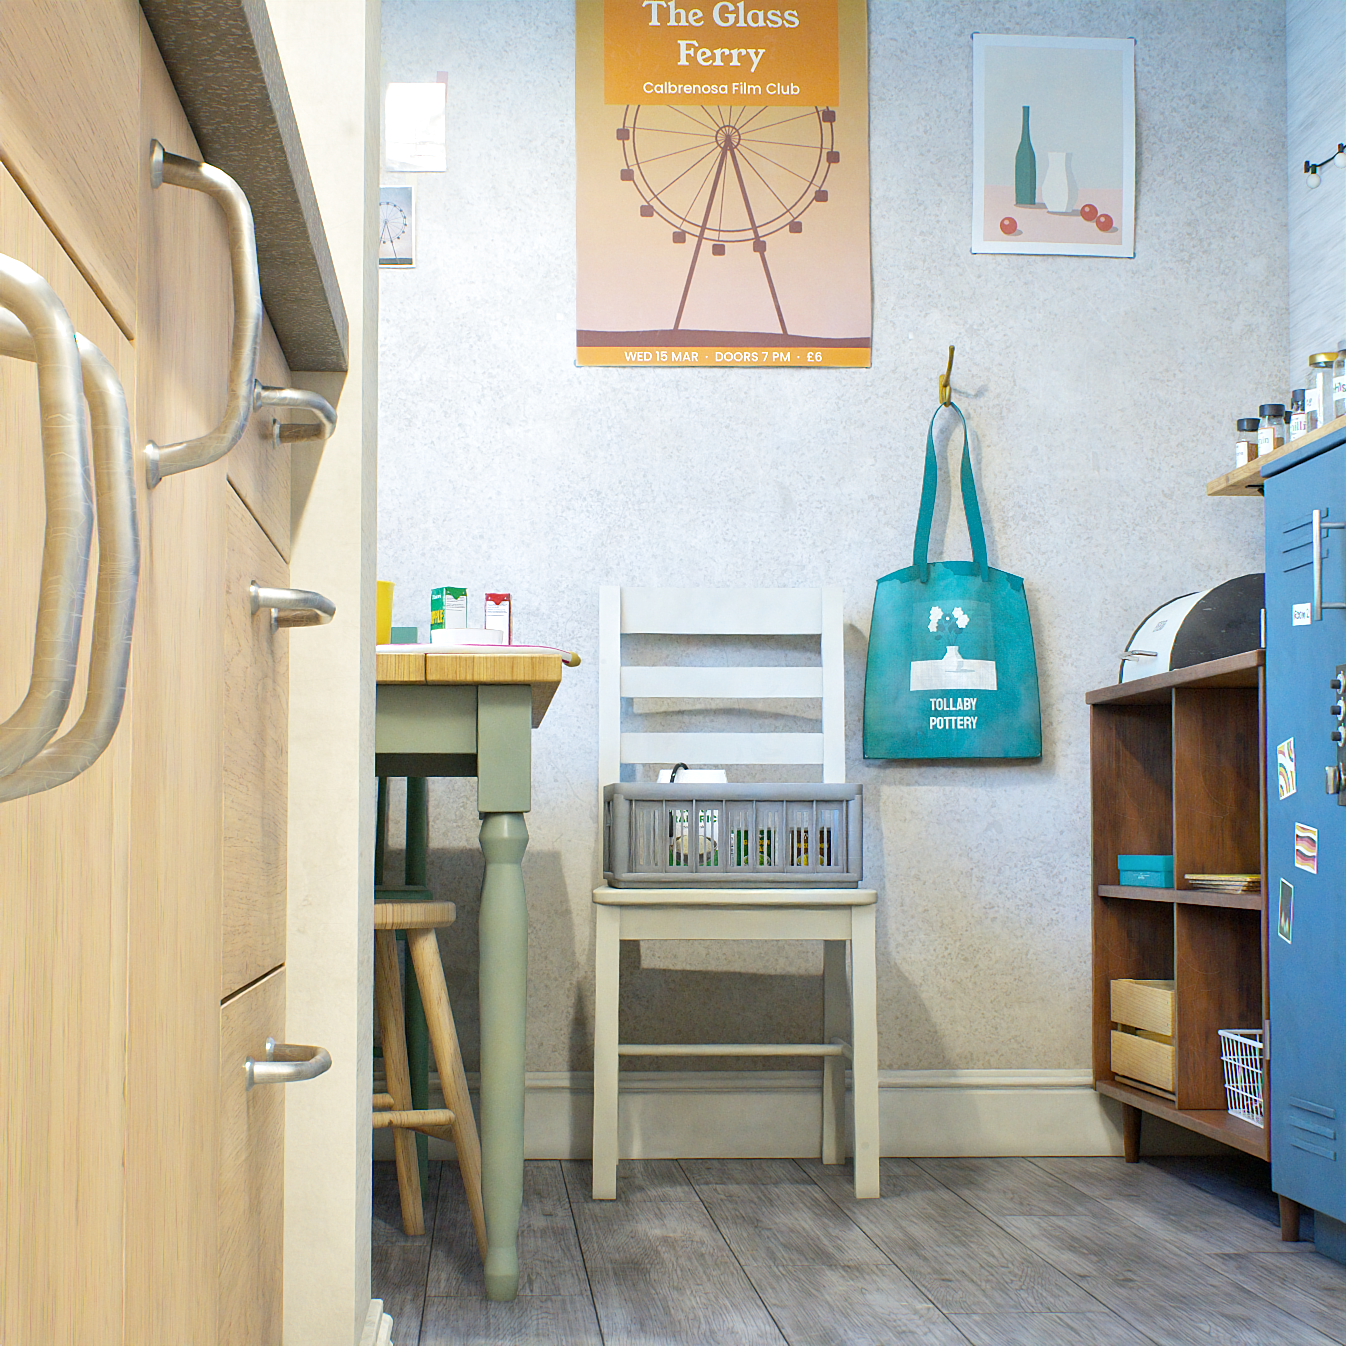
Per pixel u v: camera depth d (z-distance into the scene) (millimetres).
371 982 2284
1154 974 4642
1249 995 4134
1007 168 4749
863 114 4736
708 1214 3923
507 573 4655
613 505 4674
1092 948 4647
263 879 1789
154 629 1191
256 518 1732
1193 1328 3008
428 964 3488
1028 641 4675
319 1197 2014
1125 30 4783
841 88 4736
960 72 4759
